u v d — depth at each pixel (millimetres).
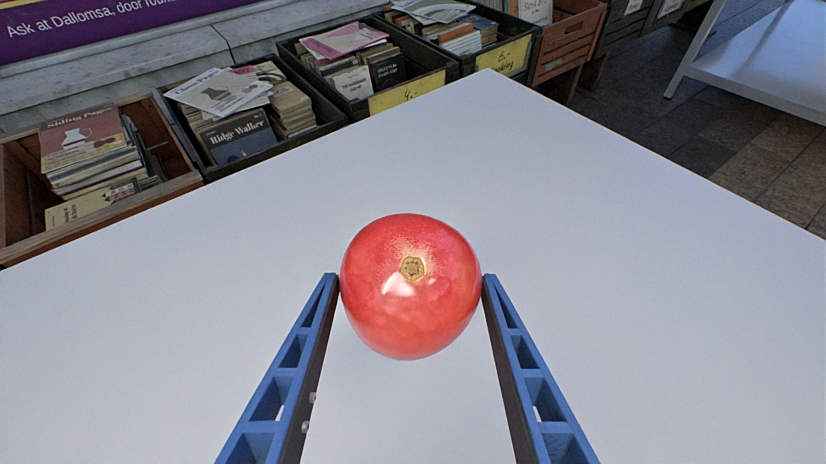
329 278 131
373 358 400
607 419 355
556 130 667
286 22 1768
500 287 128
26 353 413
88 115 1119
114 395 381
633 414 358
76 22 1517
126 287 468
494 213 536
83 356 409
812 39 2376
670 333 411
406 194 567
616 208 537
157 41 1657
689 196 550
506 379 99
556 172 592
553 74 1698
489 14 1602
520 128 673
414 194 566
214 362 401
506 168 601
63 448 350
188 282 470
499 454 338
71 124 1089
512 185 574
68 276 481
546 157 617
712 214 525
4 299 460
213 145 1109
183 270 483
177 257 497
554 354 398
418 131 675
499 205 547
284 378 95
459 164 611
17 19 1415
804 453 333
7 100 1343
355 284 112
